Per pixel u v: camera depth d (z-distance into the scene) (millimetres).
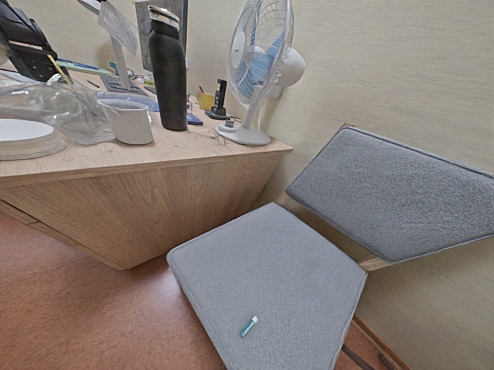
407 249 377
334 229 627
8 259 601
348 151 402
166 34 295
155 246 633
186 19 537
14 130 221
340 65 426
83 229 353
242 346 276
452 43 291
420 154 321
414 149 326
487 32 263
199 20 778
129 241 497
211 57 810
